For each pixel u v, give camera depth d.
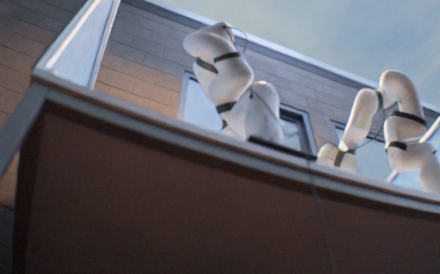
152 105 2.734
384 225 0.916
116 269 0.999
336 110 3.801
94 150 0.759
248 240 0.921
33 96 0.637
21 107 0.604
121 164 0.779
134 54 3.176
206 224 0.883
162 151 0.712
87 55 1.391
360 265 1.017
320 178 0.793
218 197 0.833
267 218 0.876
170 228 0.891
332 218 0.886
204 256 0.957
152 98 2.801
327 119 3.579
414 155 1.191
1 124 1.997
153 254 0.952
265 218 0.876
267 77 3.793
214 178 0.801
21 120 0.582
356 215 0.886
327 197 0.790
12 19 2.839
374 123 3.900
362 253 0.981
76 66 1.220
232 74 1.104
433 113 4.821
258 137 0.806
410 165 1.189
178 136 0.723
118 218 0.872
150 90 2.869
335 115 3.706
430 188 1.074
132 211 0.858
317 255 0.971
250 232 0.903
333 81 4.354
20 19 2.887
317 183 0.775
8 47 2.555
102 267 0.995
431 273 1.095
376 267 1.031
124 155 0.766
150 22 3.746
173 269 0.993
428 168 1.127
